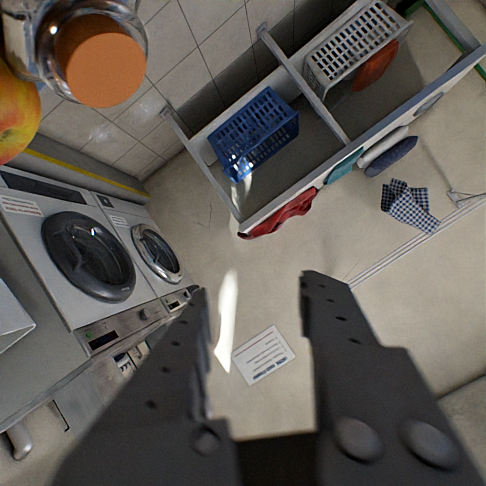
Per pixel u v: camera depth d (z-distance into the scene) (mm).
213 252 2282
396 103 2036
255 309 2226
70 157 1505
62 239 1093
